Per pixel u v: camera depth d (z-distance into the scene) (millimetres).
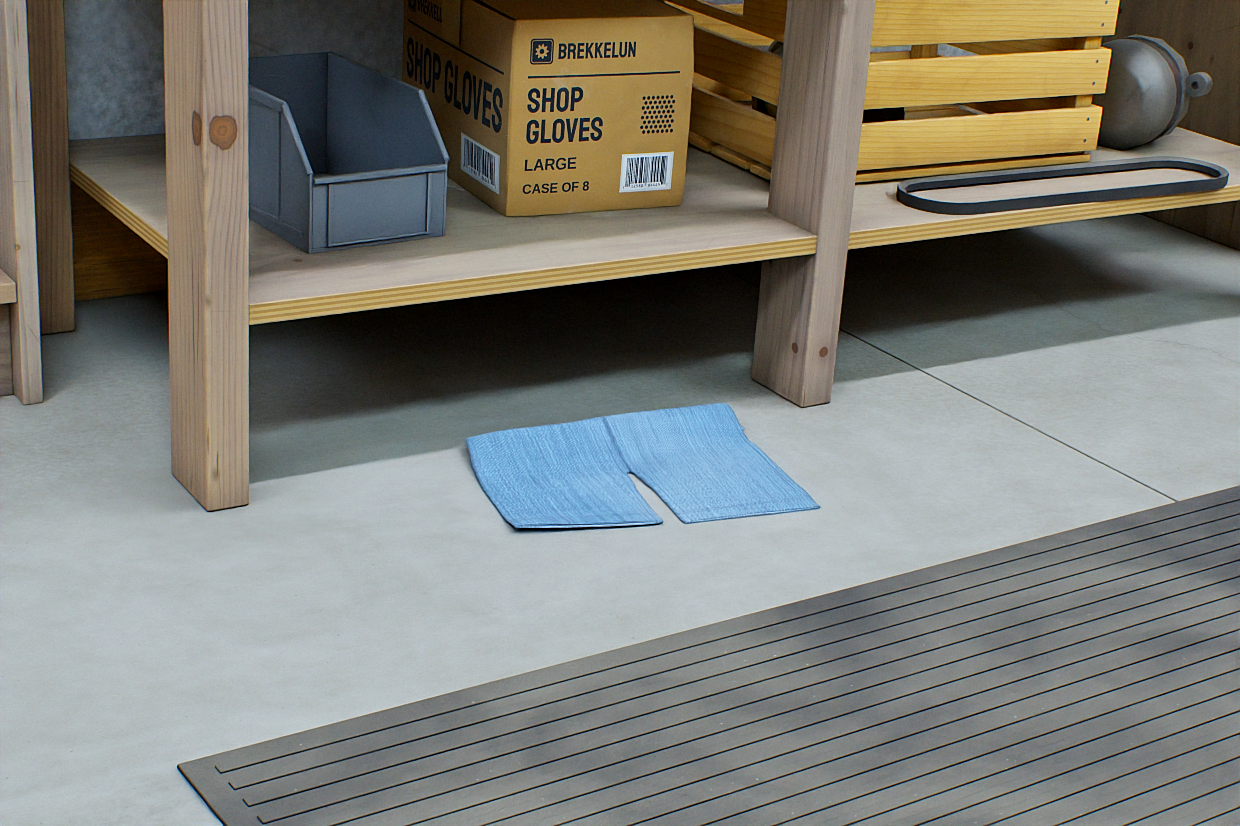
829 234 1919
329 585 1554
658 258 1825
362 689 1408
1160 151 2346
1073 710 1441
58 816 1238
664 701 1410
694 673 1451
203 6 1508
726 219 1948
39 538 1597
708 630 1518
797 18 1896
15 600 1497
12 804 1247
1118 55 2297
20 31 1730
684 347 2126
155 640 1454
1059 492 1826
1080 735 1405
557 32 1853
